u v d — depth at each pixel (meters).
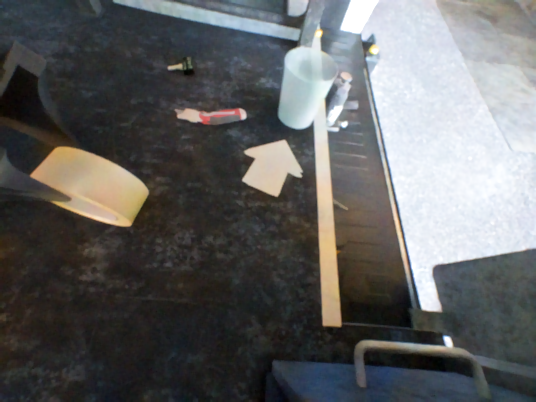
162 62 0.618
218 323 0.366
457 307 0.541
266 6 0.725
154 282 0.380
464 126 1.553
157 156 0.487
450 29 2.112
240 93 0.608
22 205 0.406
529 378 0.287
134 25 0.669
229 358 0.348
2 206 0.402
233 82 0.623
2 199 0.226
